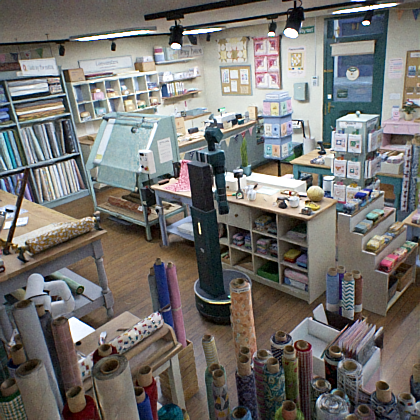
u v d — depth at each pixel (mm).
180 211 5677
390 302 3678
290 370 1515
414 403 1321
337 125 4047
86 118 7151
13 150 6414
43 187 6852
